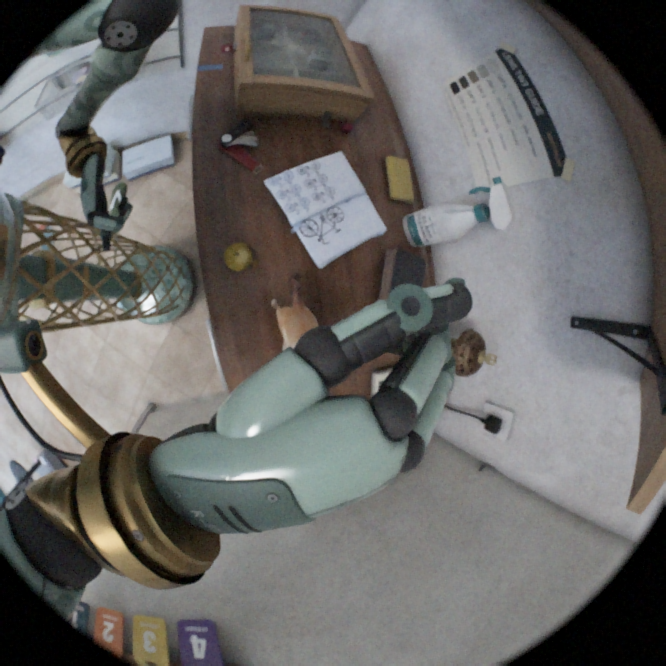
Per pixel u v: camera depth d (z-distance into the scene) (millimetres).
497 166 295
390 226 481
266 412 55
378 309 66
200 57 268
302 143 392
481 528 272
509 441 376
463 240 437
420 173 485
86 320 336
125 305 873
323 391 60
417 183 499
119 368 1020
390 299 66
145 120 691
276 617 171
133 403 1062
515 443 360
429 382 62
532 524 213
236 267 369
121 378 1027
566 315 249
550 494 241
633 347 123
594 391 194
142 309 905
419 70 325
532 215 270
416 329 63
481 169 331
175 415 976
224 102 321
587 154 124
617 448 123
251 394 58
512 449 366
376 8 262
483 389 452
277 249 404
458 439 538
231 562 292
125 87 417
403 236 495
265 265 400
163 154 887
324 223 420
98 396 969
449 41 205
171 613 129
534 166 227
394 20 260
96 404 963
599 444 164
